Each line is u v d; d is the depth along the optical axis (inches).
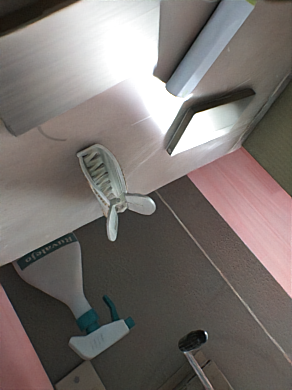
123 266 26.17
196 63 9.39
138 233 28.09
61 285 20.98
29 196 10.67
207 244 29.45
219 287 27.55
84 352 19.66
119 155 12.19
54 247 21.73
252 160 25.26
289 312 28.18
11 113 6.95
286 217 23.03
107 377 21.93
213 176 24.20
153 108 11.02
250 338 26.02
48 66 6.57
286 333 27.10
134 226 28.35
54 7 5.82
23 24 5.66
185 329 24.94
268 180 24.52
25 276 20.98
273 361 25.60
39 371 14.75
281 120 18.42
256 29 11.12
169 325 24.76
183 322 25.17
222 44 9.31
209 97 12.97
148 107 10.78
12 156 8.64
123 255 26.66
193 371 22.77
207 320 25.78
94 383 21.36
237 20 8.79
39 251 21.34
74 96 7.67
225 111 14.05
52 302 23.36
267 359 25.54
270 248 22.40
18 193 10.16
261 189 23.79
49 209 12.21
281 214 23.08
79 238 26.39
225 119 14.80
